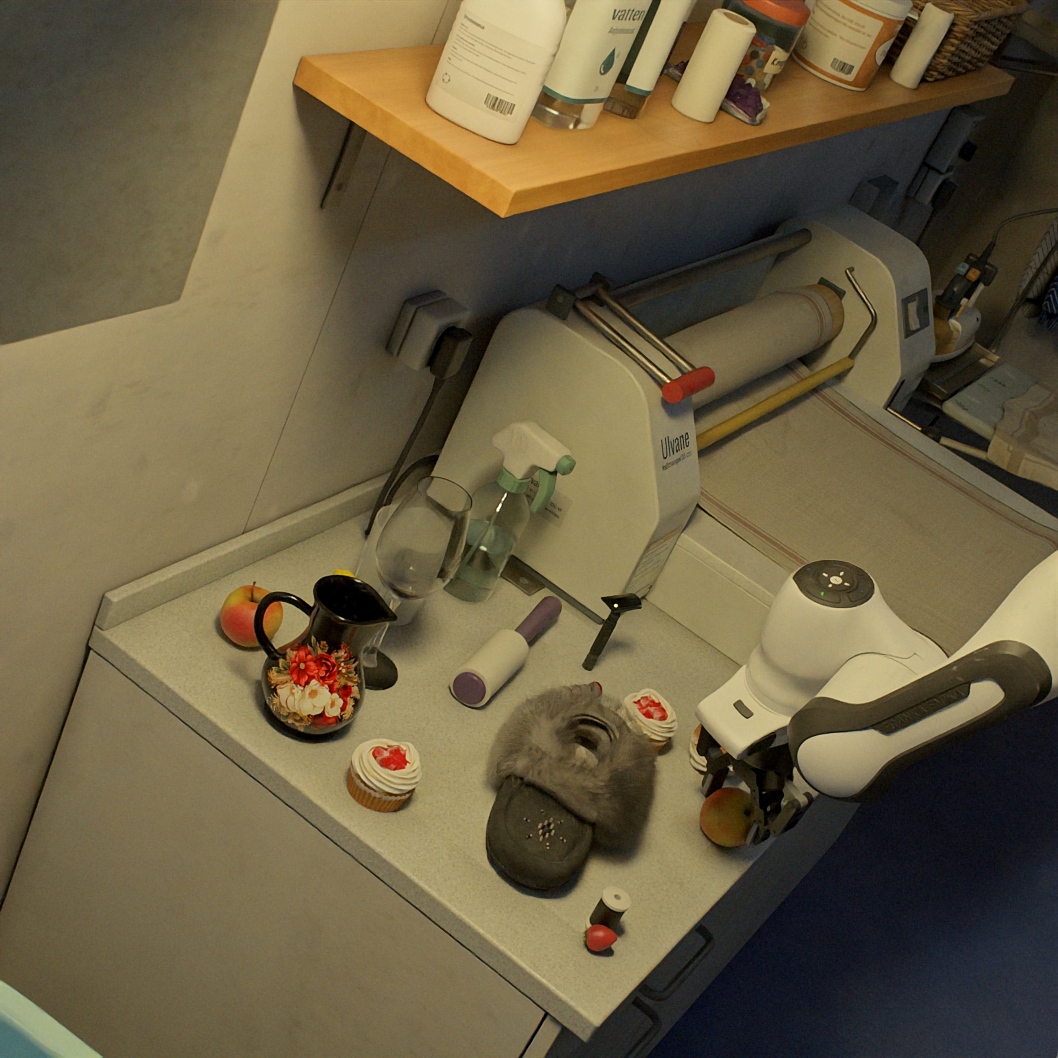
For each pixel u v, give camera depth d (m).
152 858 1.758
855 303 2.624
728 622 2.090
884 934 3.122
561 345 1.964
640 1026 2.162
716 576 2.080
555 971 1.564
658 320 2.387
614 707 1.786
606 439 1.970
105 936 1.828
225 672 1.721
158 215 0.799
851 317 2.634
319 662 1.640
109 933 1.824
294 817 1.644
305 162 1.526
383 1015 1.659
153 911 1.780
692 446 2.031
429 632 1.909
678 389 1.923
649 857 1.743
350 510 2.012
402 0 1.500
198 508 1.744
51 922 1.866
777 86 1.931
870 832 3.360
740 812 1.770
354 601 1.671
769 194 2.632
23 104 0.683
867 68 2.033
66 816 1.805
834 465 2.409
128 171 0.762
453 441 2.074
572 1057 1.753
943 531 2.374
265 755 1.646
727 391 2.313
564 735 1.719
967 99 2.330
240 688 1.711
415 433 1.915
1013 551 2.401
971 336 3.114
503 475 1.916
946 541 2.352
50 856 1.836
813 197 2.826
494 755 1.728
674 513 2.003
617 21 1.472
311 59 1.425
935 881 3.312
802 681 1.591
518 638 1.886
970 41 2.233
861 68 2.029
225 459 1.729
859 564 2.198
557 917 1.621
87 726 1.750
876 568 2.207
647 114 1.660
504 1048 1.595
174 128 0.771
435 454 2.145
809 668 1.577
